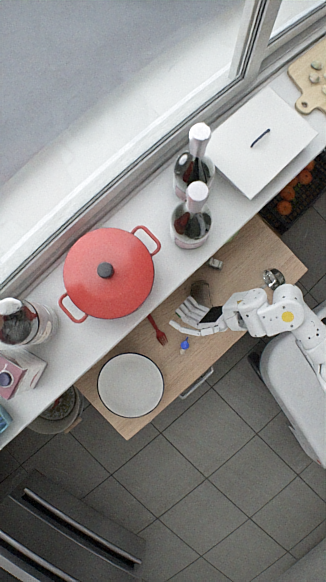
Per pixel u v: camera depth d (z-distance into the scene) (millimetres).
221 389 1930
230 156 1000
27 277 1012
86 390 1393
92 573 1257
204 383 1933
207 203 1052
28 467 1888
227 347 1408
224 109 1061
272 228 1809
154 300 1026
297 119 1011
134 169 975
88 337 1017
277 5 739
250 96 1086
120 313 917
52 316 958
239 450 1896
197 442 1902
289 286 1077
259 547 1832
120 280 910
